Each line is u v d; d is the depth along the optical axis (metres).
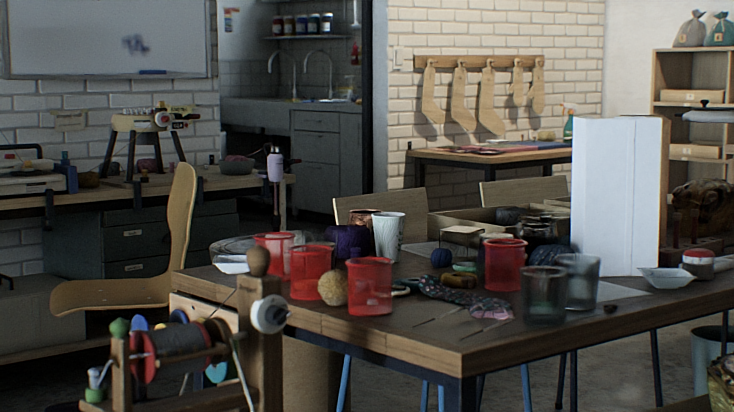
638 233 2.284
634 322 1.982
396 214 2.503
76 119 4.373
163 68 4.594
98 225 3.867
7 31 4.154
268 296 1.700
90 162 4.441
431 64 5.587
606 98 6.521
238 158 4.375
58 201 3.730
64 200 3.744
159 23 4.561
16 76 4.188
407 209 3.182
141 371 1.607
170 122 4.019
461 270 2.344
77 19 4.327
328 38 8.517
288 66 8.960
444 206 5.783
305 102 7.776
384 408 3.708
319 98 8.648
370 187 5.605
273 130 8.222
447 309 1.994
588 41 6.411
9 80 4.192
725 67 5.894
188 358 1.589
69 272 4.089
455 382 1.753
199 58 4.702
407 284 2.145
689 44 5.752
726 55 5.883
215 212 4.148
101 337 3.982
